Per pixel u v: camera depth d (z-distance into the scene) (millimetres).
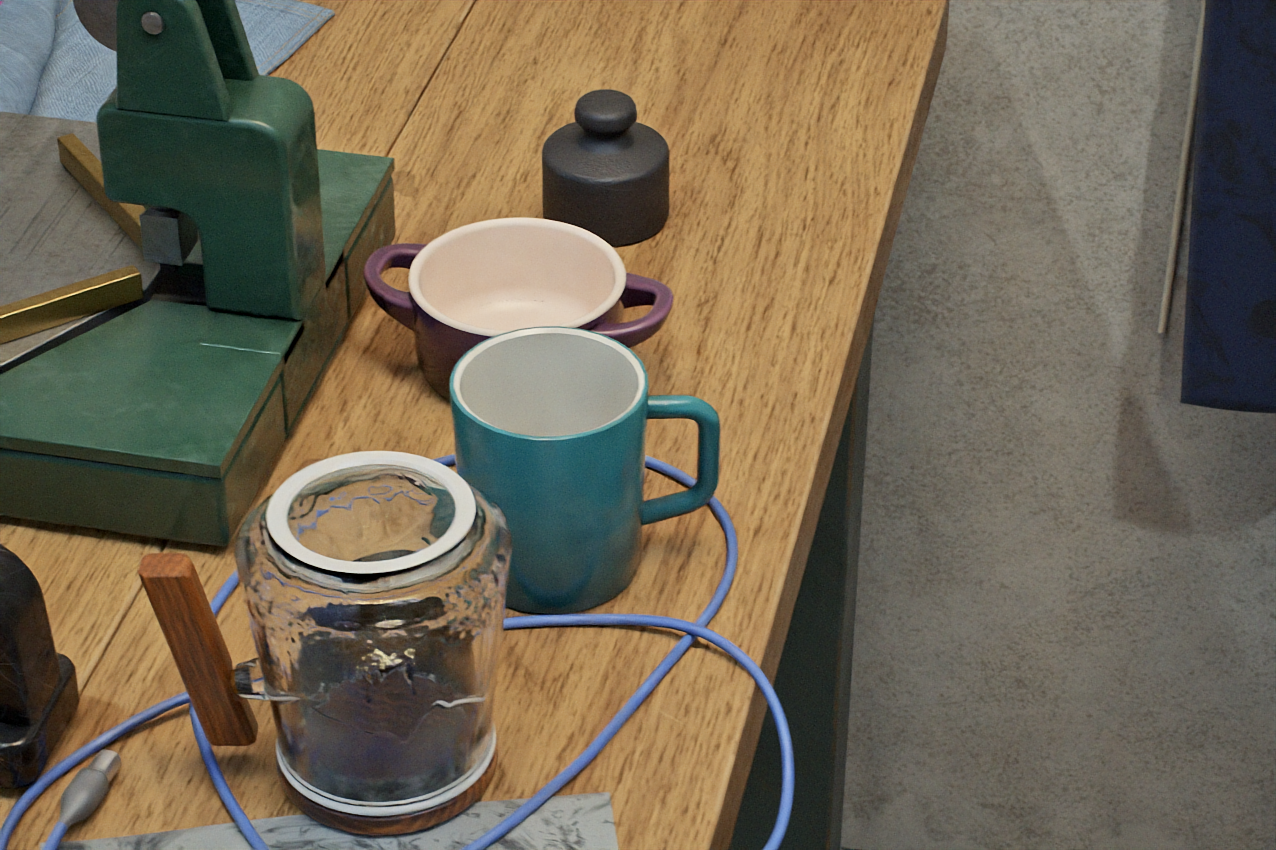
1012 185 1764
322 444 1285
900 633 1984
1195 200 1665
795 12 1627
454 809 1082
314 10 1620
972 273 1806
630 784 1105
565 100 1543
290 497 1052
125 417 1216
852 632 1897
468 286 1355
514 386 1205
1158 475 1863
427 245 1328
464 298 1357
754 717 1166
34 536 1230
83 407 1222
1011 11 1697
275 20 1607
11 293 1293
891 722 2032
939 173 1770
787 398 1316
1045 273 1794
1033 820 2056
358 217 1349
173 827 1084
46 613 1095
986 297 1814
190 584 1058
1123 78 1706
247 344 1260
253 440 1229
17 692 1081
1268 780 1988
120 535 1231
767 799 1923
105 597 1197
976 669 1988
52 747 1108
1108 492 1879
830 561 1796
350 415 1304
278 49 1583
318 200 1278
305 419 1301
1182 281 1776
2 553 1080
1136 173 1740
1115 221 1762
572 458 1138
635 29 1609
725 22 1617
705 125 1521
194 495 1201
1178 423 1836
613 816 1090
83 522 1223
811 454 1281
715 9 1629
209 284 1272
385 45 1593
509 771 1110
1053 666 1972
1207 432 1836
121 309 1290
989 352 1837
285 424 1276
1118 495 1879
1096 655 1958
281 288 1265
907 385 1865
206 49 1204
